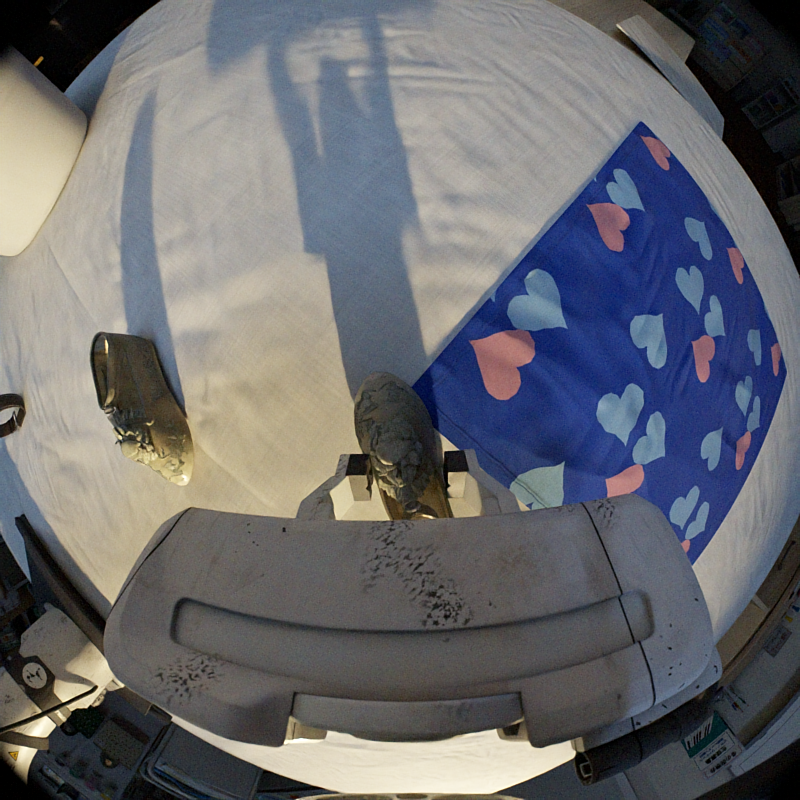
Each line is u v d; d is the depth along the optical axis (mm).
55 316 148
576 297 155
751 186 137
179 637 51
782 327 158
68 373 155
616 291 155
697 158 138
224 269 151
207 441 163
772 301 155
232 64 124
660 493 172
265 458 164
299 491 167
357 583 71
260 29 116
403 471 118
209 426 162
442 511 166
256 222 148
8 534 179
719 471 172
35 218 112
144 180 138
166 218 144
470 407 162
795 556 375
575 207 148
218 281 152
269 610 62
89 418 160
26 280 139
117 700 816
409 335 158
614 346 159
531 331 158
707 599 196
